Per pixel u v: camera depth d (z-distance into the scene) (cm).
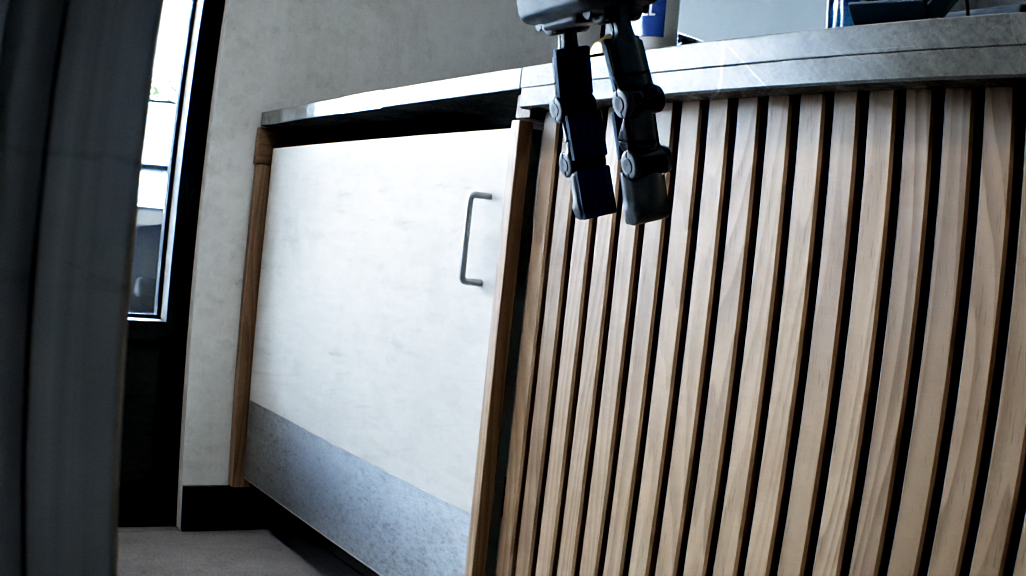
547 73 126.5
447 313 148.3
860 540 88.2
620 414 118.2
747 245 102.9
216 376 211.5
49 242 12.6
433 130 190.1
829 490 91.8
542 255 131.5
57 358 12.8
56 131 12.5
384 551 159.7
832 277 93.3
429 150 155.6
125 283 13.3
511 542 133.1
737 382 103.9
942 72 79.6
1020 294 76.5
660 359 112.3
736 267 103.7
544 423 129.0
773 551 97.2
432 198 153.9
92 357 13.1
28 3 12.5
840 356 93.1
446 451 146.3
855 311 90.9
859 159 92.1
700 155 109.7
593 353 121.9
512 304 134.0
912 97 86.3
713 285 106.7
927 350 84.0
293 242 197.3
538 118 133.5
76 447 13.0
